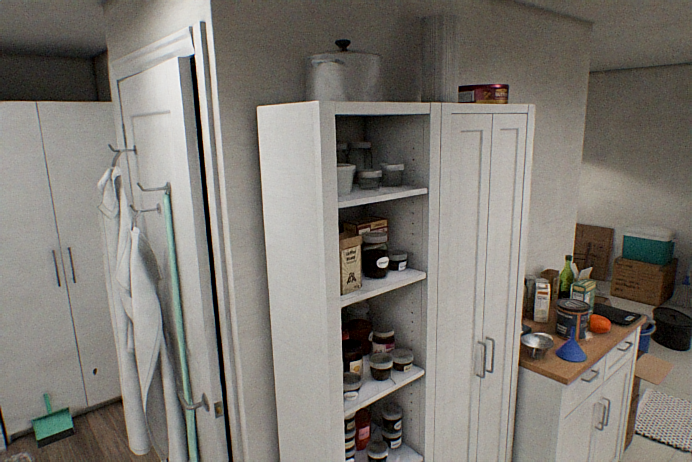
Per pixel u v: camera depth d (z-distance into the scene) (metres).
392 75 1.583
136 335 1.621
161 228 1.655
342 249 1.173
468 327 1.578
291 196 1.173
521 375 1.851
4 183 2.533
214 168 1.259
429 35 1.478
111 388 3.082
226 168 1.244
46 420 2.802
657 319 3.796
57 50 2.874
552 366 1.784
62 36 2.454
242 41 1.216
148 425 1.731
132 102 1.716
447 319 1.477
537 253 2.469
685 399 3.033
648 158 4.801
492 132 1.476
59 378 2.866
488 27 1.887
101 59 3.068
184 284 1.519
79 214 2.798
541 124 2.285
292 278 1.235
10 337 2.663
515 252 1.690
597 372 1.877
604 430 2.162
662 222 4.798
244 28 1.214
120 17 1.707
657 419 2.813
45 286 2.739
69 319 2.852
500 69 1.987
